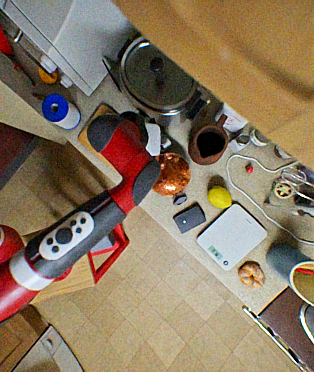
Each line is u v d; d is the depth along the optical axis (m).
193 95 0.626
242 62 0.171
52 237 0.362
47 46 0.582
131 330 1.764
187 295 1.696
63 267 0.372
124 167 0.404
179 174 0.703
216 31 0.170
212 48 0.181
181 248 1.699
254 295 0.762
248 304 0.765
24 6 0.584
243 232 0.748
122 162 0.404
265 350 1.625
